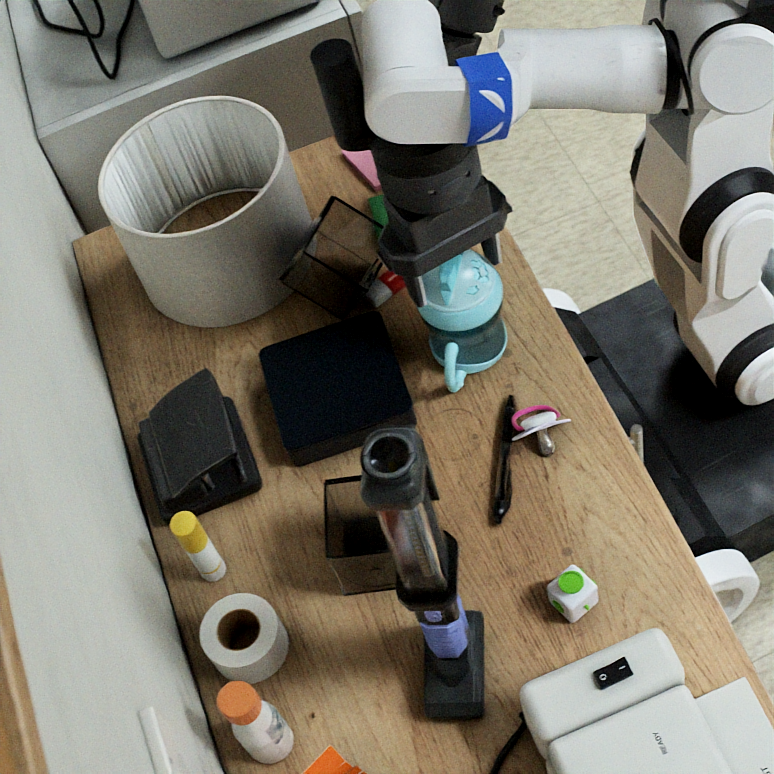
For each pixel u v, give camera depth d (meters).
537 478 1.200
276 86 1.599
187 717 1.046
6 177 1.209
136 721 0.862
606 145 2.436
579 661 1.011
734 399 1.877
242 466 1.247
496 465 1.216
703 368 1.803
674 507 1.709
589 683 0.996
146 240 1.265
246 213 1.258
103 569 0.964
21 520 0.781
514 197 2.402
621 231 2.311
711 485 1.806
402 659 1.122
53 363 1.095
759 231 1.455
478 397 1.262
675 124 1.448
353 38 1.592
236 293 1.331
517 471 1.208
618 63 0.971
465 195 1.073
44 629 0.731
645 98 0.986
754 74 0.940
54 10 1.677
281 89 1.606
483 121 0.969
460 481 1.213
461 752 1.064
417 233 1.104
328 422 1.234
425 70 0.954
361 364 1.265
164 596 1.182
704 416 1.871
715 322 1.661
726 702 1.009
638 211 1.628
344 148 1.052
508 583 1.145
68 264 1.408
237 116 1.376
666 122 1.453
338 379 1.260
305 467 1.253
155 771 0.847
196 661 1.156
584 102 0.995
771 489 1.784
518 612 1.128
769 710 1.033
